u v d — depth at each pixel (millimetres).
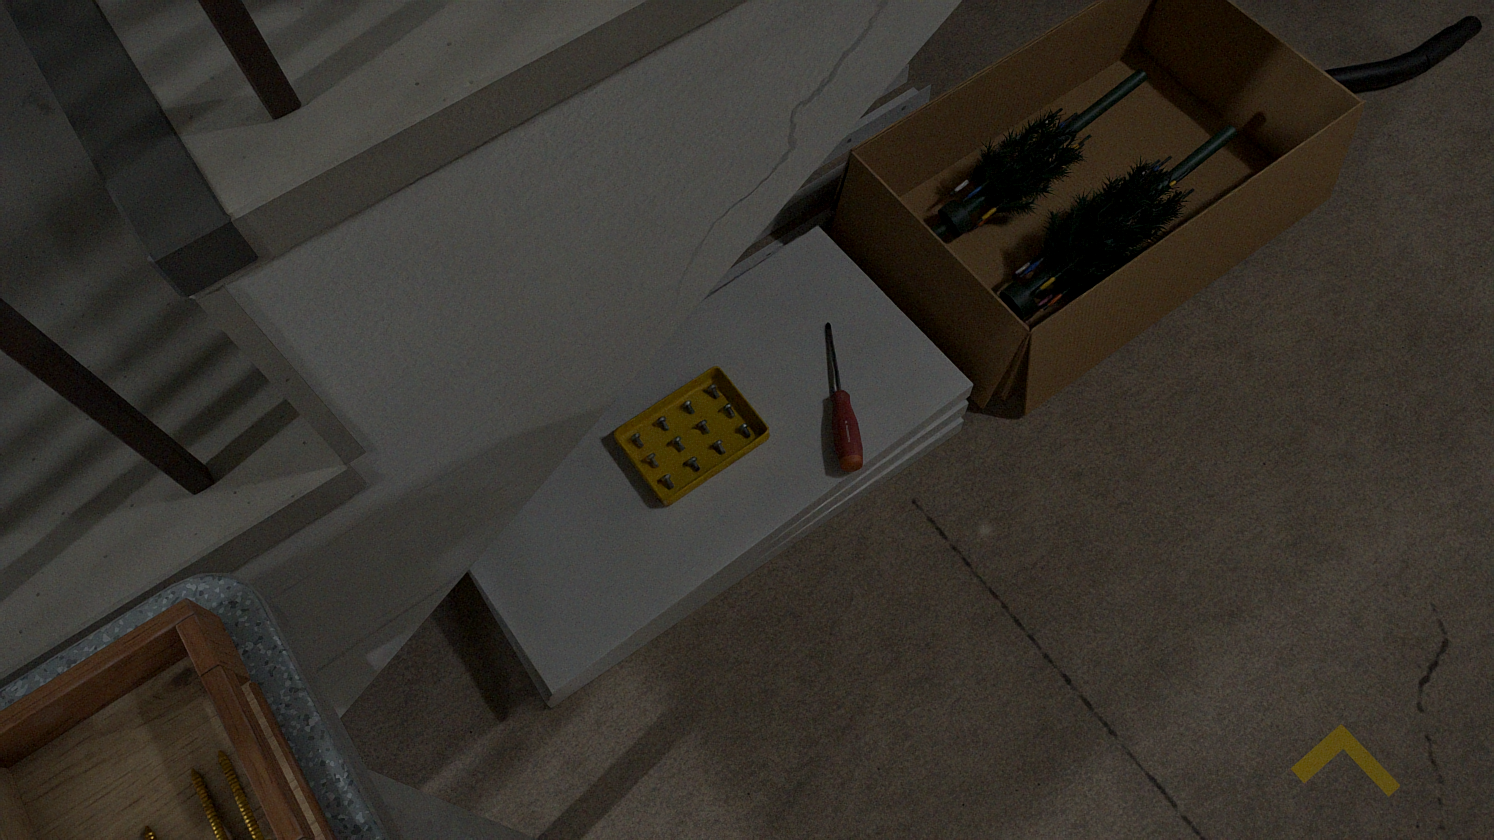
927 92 1558
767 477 1223
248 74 379
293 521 545
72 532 527
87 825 432
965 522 1286
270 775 409
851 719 1188
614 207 516
